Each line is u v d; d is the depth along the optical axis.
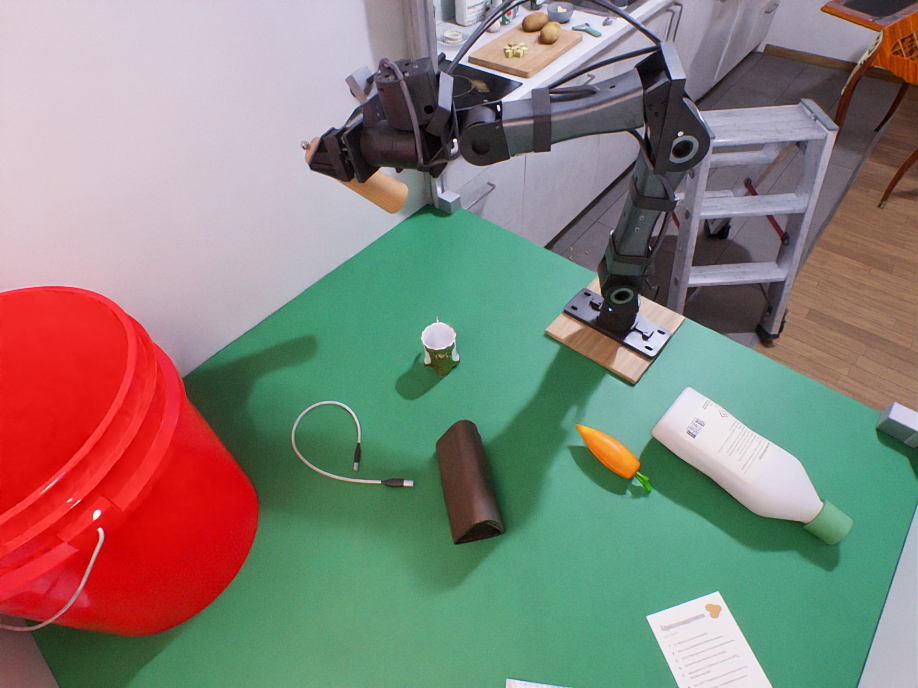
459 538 0.721
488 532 0.724
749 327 2.093
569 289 1.023
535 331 0.959
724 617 0.646
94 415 0.705
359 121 0.685
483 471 0.718
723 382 0.868
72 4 0.567
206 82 0.714
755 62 3.574
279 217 0.921
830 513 0.673
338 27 0.826
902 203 2.538
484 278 1.055
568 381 0.885
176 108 0.701
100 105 0.633
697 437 0.725
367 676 0.627
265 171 0.853
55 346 0.610
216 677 0.634
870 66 2.264
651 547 0.705
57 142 0.618
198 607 0.669
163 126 0.700
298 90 0.827
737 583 0.672
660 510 0.737
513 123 0.624
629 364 0.888
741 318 2.125
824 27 3.360
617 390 0.868
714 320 2.125
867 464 0.765
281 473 0.802
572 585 0.680
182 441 0.553
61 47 0.578
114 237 0.722
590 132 0.626
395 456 0.811
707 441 0.721
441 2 1.923
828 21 3.328
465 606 0.670
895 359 1.959
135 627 0.621
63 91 0.599
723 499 0.742
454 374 0.906
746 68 3.524
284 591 0.693
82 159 0.647
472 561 0.705
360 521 0.748
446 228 1.164
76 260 0.699
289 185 0.903
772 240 2.415
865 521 0.713
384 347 0.953
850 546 0.694
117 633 0.631
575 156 2.111
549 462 0.792
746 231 2.464
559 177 2.089
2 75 0.552
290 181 0.901
